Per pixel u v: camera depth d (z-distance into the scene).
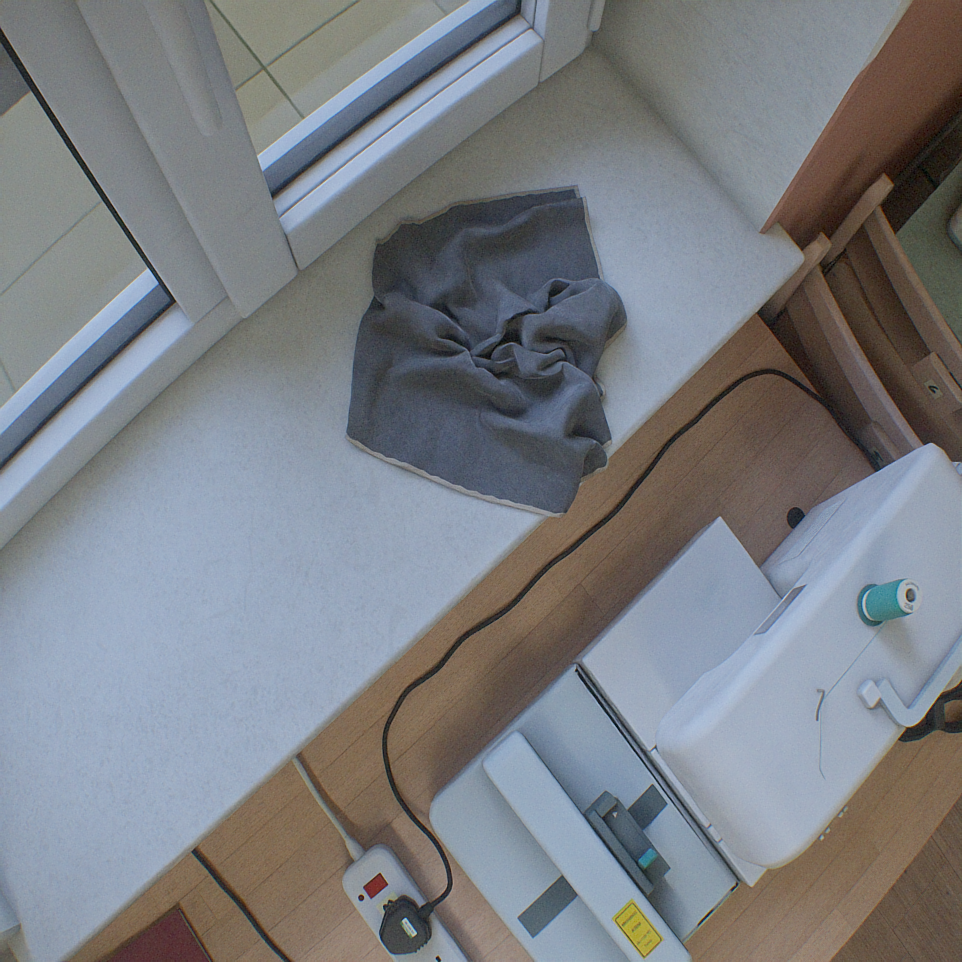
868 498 0.676
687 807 0.766
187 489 0.685
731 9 0.606
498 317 0.717
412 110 0.662
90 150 0.430
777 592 0.794
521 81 0.712
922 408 1.080
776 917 0.805
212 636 0.660
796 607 0.602
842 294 1.104
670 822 0.763
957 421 0.934
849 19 0.511
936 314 0.862
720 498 0.903
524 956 0.788
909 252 1.010
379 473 0.697
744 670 0.588
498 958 0.787
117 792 0.627
